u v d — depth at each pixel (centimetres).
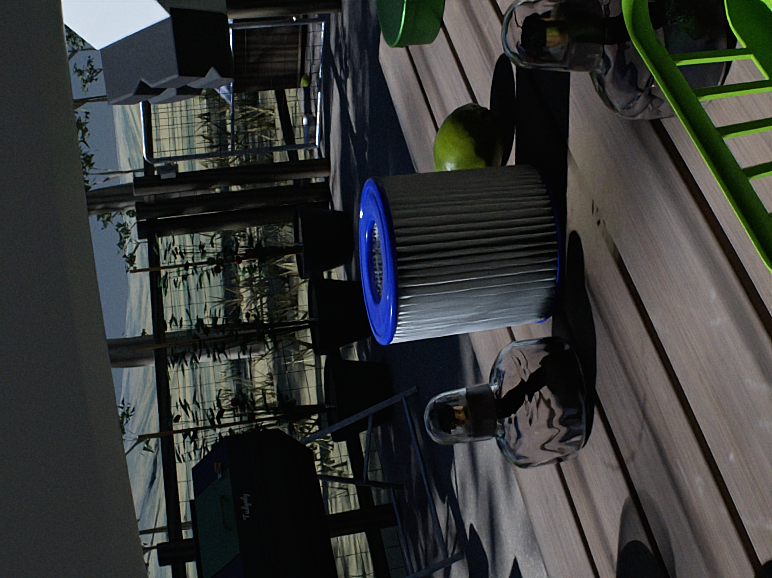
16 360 10.1
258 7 477.2
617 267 61.5
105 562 10.9
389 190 67.5
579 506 70.3
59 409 10.6
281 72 618.8
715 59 41.9
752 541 48.1
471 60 86.0
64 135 11.1
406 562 445.7
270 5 478.8
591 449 67.5
